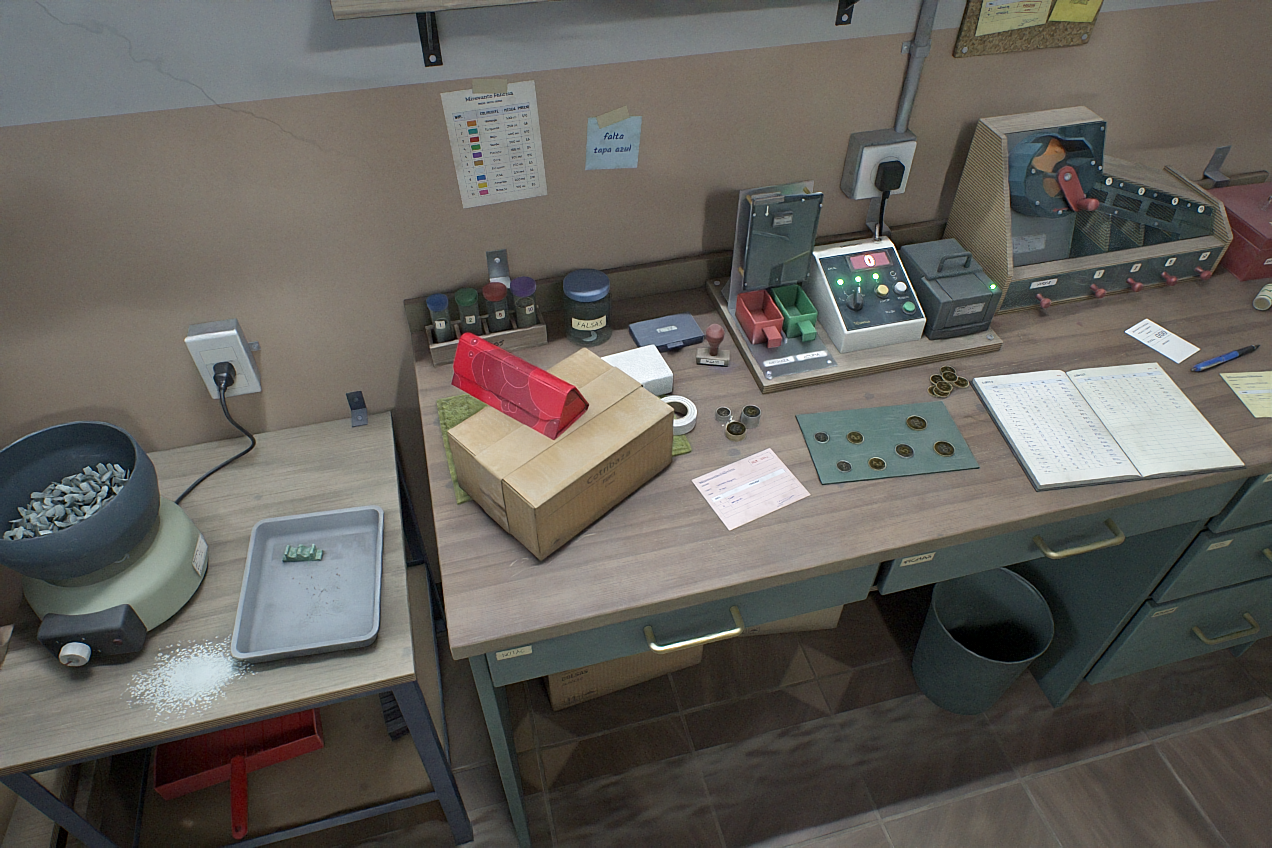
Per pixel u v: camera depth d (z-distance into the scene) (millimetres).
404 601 1126
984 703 1625
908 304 1206
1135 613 1458
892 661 1752
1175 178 1395
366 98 1042
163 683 1041
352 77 1020
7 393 1196
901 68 1205
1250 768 1599
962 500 1047
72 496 1050
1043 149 1236
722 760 1604
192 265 1134
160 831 1303
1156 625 1457
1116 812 1541
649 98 1138
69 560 953
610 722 1656
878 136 1248
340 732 1415
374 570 1156
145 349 1204
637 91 1126
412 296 1258
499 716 1107
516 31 1033
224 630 1094
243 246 1134
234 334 1179
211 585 1142
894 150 1244
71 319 1143
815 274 1246
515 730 1643
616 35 1068
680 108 1160
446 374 1205
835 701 1689
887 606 1844
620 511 1032
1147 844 1503
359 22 980
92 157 1007
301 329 1248
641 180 1222
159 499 1058
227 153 1044
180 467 1291
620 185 1219
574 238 1261
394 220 1165
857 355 1211
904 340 1228
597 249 1286
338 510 1189
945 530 1014
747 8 1087
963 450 1102
